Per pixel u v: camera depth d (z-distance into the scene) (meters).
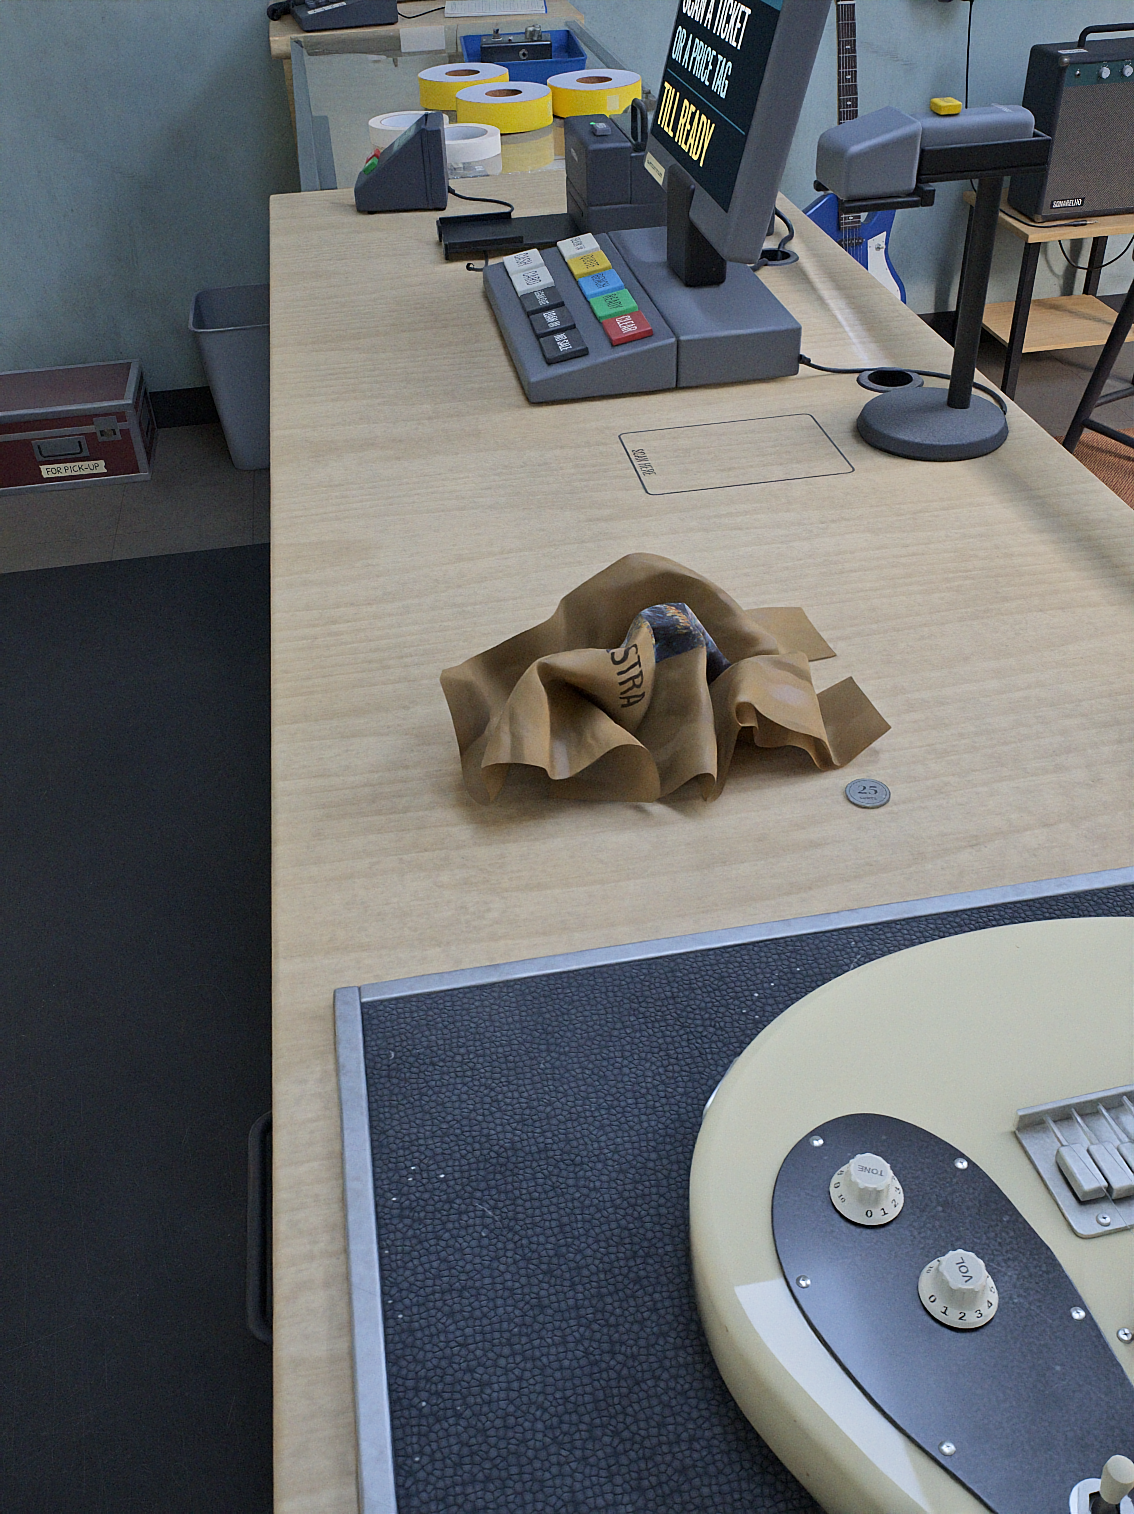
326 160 2.229
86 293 3.261
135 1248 1.594
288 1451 0.463
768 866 0.688
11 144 3.042
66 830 2.210
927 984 0.552
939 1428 0.408
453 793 0.745
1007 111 0.940
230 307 3.278
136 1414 1.436
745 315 1.174
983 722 0.778
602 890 0.679
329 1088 0.586
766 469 1.047
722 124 1.124
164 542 2.994
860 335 1.262
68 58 2.962
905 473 1.033
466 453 1.090
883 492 1.010
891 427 1.063
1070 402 3.409
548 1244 0.513
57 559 2.950
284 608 0.908
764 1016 0.599
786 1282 0.449
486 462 1.075
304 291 1.419
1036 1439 0.404
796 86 1.036
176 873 2.117
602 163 1.415
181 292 3.297
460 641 0.867
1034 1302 0.439
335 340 1.302
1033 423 1.096
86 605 2.782
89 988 1.929
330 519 1.008
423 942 0.654
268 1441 1.409
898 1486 0.397
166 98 3.042
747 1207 0.473
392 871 0.696
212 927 2.018
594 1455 0.451
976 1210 0.466
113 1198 1.650
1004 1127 0.495
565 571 0.934
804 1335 0.435
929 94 3.326
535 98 1.894
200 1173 1.674
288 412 1.169
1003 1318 0.435
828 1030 0.535
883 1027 0.535
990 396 1.141
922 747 0.762
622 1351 0.479
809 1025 0.537
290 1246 0.526
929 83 3.310
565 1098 0.567
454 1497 0.442
